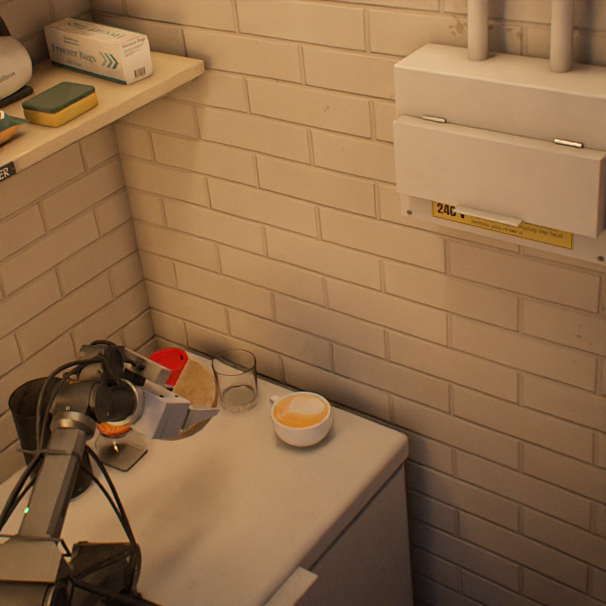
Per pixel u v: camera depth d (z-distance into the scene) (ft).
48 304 6.469
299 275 6.177
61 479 4.294
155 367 4.918
